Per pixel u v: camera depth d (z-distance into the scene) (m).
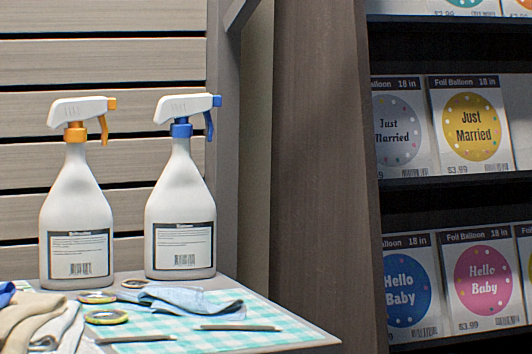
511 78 1.983
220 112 1.847
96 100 1.675
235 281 1.769
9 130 1.747
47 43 1.753
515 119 1.970
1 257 1.771
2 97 1.735
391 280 1.846
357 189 1.749
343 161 1.782
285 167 1.956
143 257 1.871
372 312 1.727
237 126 1.863
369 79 1.736
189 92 1.863
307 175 1.888
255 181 2.020
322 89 1.829
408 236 1.875
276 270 2.005
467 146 1.904
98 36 1.798
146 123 1.840
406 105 1.878
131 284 1.723
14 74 1.738
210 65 1.855
